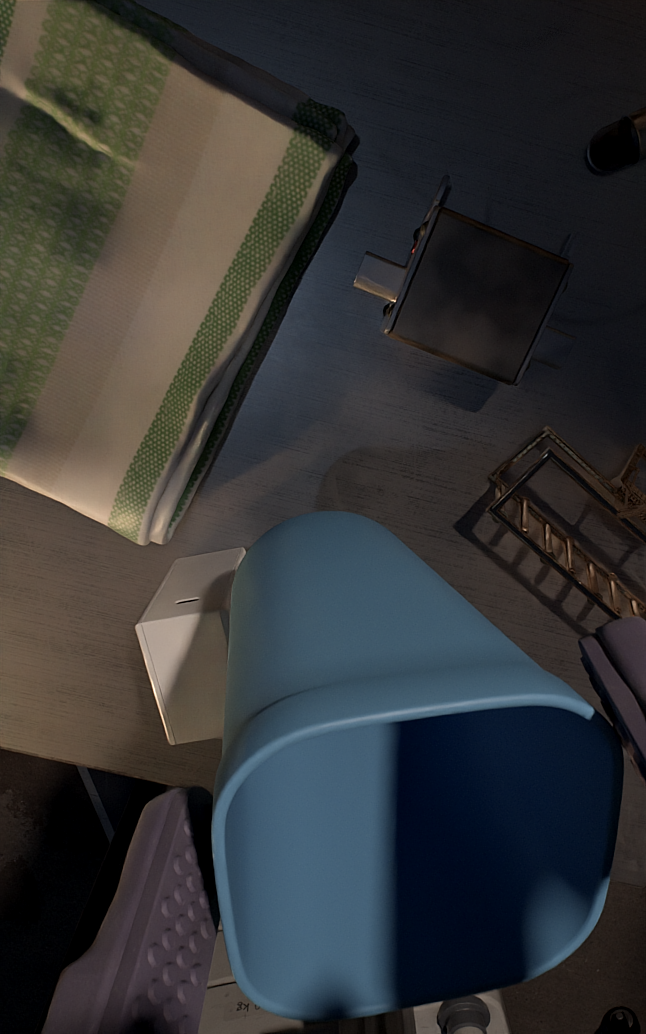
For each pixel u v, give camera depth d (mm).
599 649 118
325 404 294
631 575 314
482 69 258
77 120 246
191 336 264
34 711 337
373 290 264
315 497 305
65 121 248
